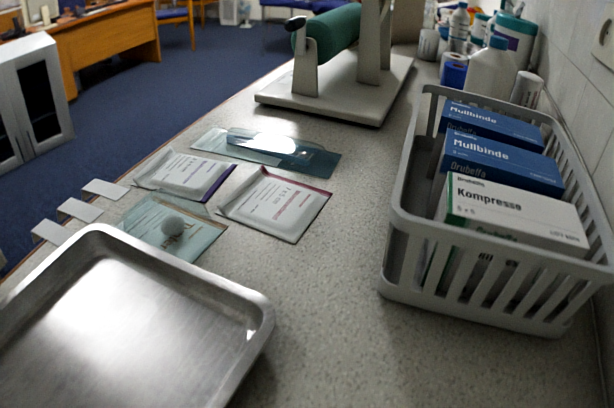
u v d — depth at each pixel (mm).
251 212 396
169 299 307
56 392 227
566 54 542
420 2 971
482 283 260
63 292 303
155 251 319
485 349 272
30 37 1899
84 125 2545
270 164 475
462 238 238
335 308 308
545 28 700
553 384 239
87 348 261
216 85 3109
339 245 367
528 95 568
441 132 414
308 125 567
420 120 599
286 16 4861
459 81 674
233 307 296
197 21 5475
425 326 293
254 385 252
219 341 278
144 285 317
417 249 262
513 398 235
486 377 252
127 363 256
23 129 2007
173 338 277
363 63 641
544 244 250
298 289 323
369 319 299
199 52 3962
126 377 246
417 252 264
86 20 2669
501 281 285
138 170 464
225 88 3050
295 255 355
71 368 245
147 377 249
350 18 636
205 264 343
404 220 249
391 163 488
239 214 395
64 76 2682
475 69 557
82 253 334
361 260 352
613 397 213
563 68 556
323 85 646
